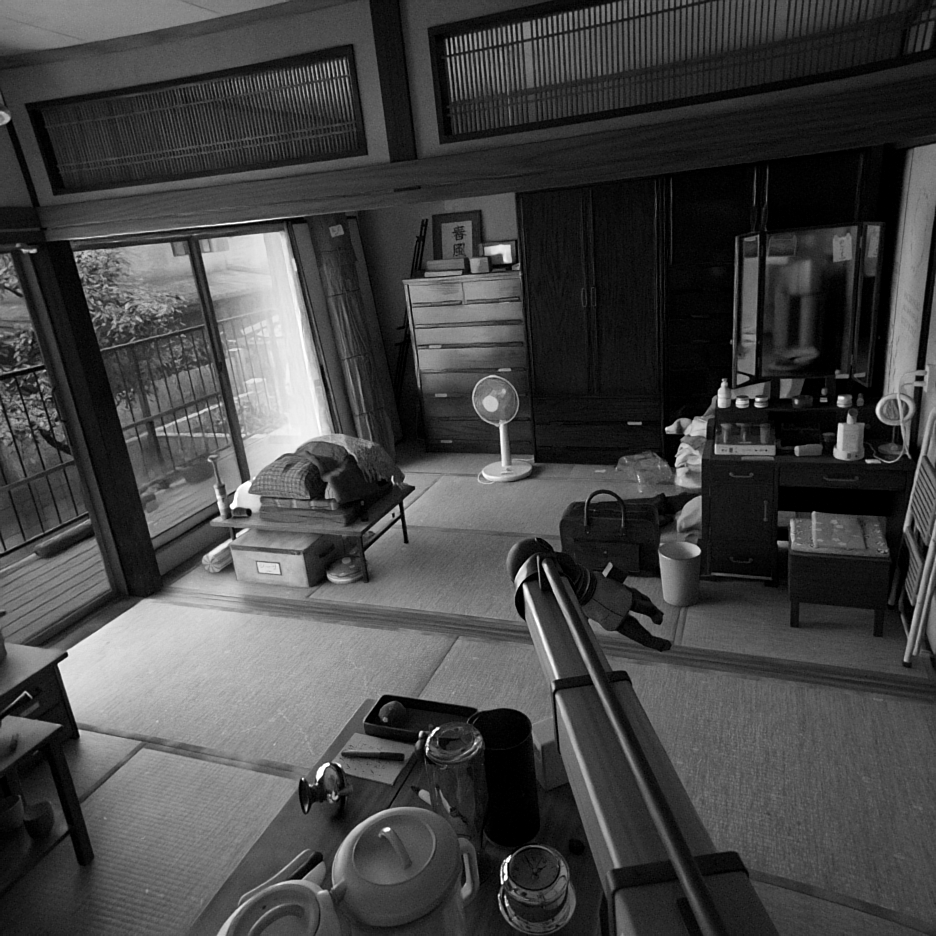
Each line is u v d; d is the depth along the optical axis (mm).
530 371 4944
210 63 2712
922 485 2687
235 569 3840
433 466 5296
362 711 1617
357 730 1559
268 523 3728
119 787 2503
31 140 3117
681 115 2217
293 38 2569
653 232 4371
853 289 3080
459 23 2351
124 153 3021
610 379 4757
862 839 2031
